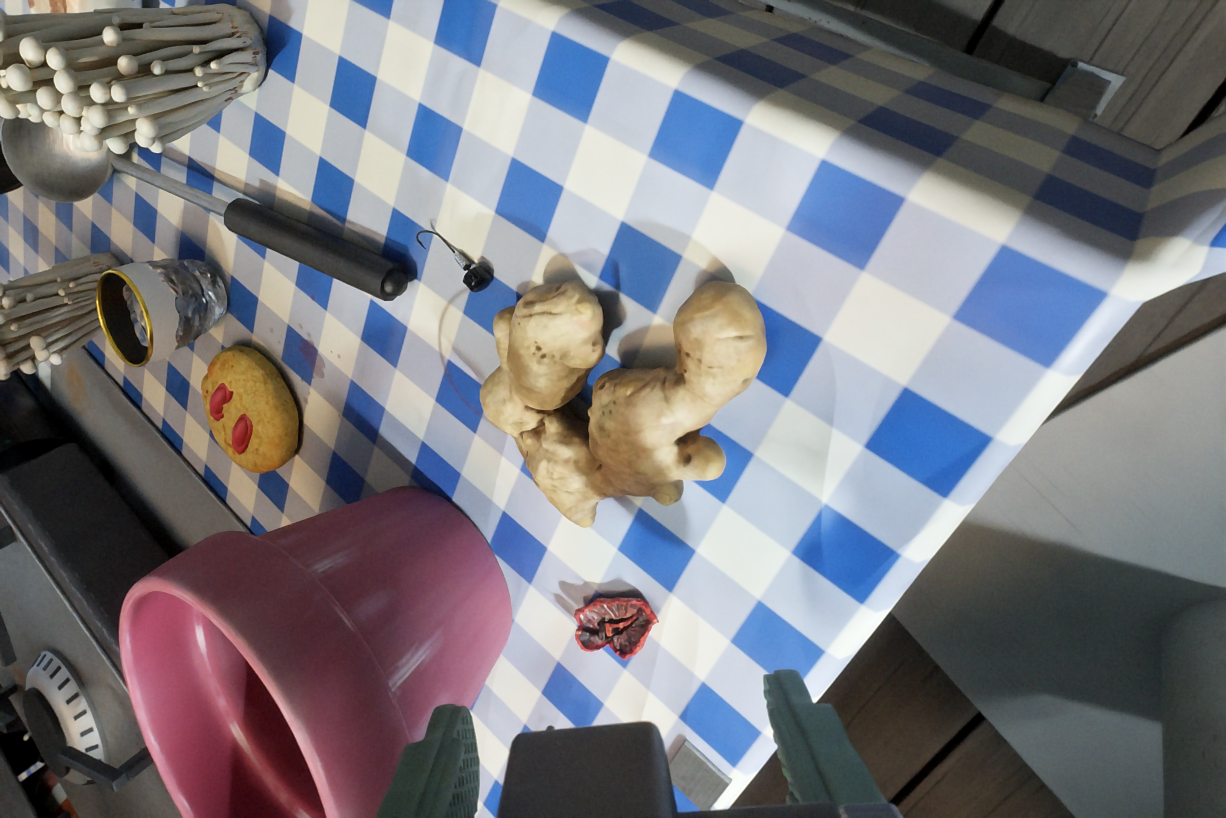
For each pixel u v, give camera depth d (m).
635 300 0.288
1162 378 0.783
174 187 0.431
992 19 0.815
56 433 0.620
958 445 0.231
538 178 0.303
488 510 0.362
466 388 0.354
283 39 0.379
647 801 0.142
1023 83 0.685
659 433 0.258
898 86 0.288
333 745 0.260
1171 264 0.204
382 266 0.349
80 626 0.507
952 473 0.233
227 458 0.504
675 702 0.319
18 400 0.631
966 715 0.992
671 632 0.313
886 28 0.741
